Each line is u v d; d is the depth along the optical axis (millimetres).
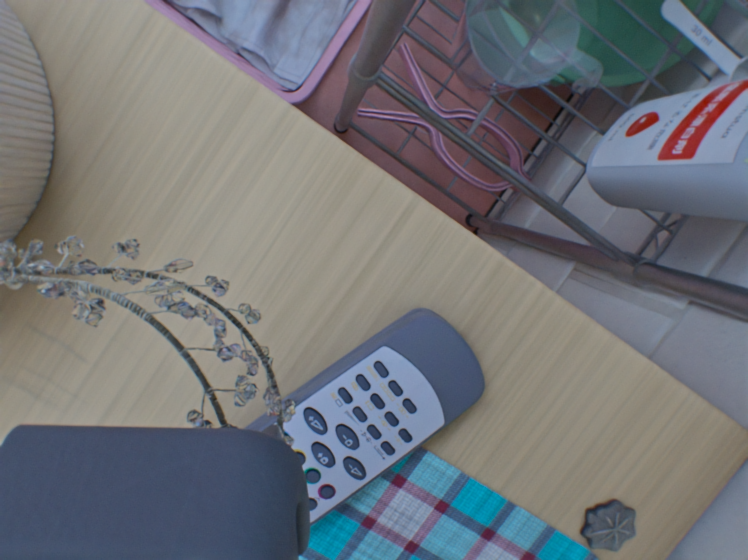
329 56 706
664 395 296
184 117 251
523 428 292
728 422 302
